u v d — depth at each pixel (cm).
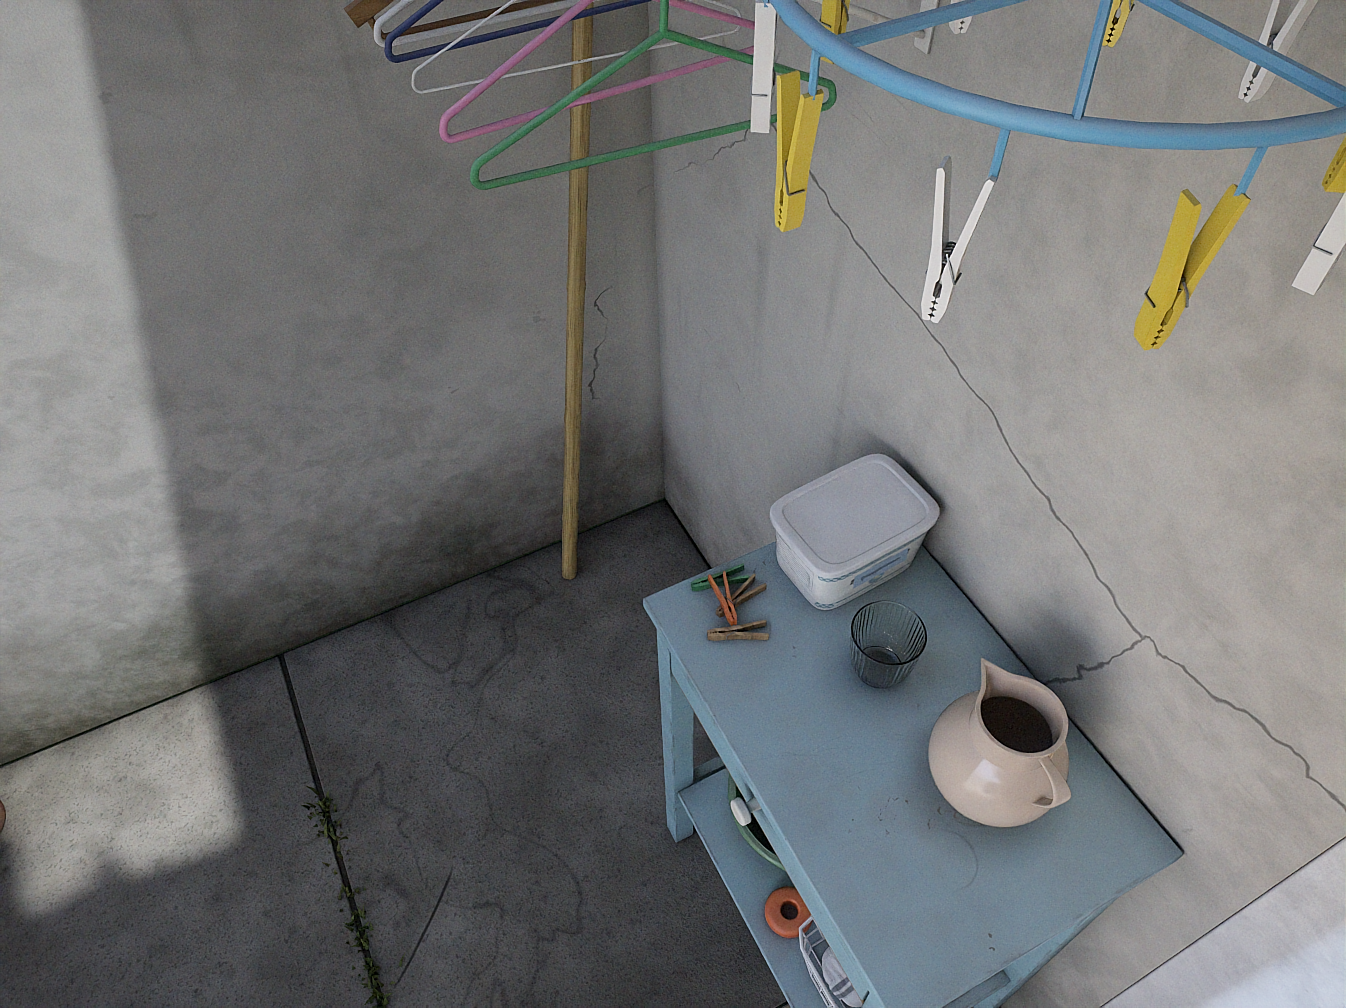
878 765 110.1
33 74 116.1
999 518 112.3
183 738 198.0
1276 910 94.3
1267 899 94.9
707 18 131.2
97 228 131.7
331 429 174.4
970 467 113.8
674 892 177.2
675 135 154.3
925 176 101.7
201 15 119.9
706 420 189.8
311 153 138.1
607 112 155.6
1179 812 102.3
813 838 104.9
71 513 161.4
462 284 165.7
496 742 196.5
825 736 112.5
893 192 107.8
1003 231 94.1
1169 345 81.0
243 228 141.2
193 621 191.9
